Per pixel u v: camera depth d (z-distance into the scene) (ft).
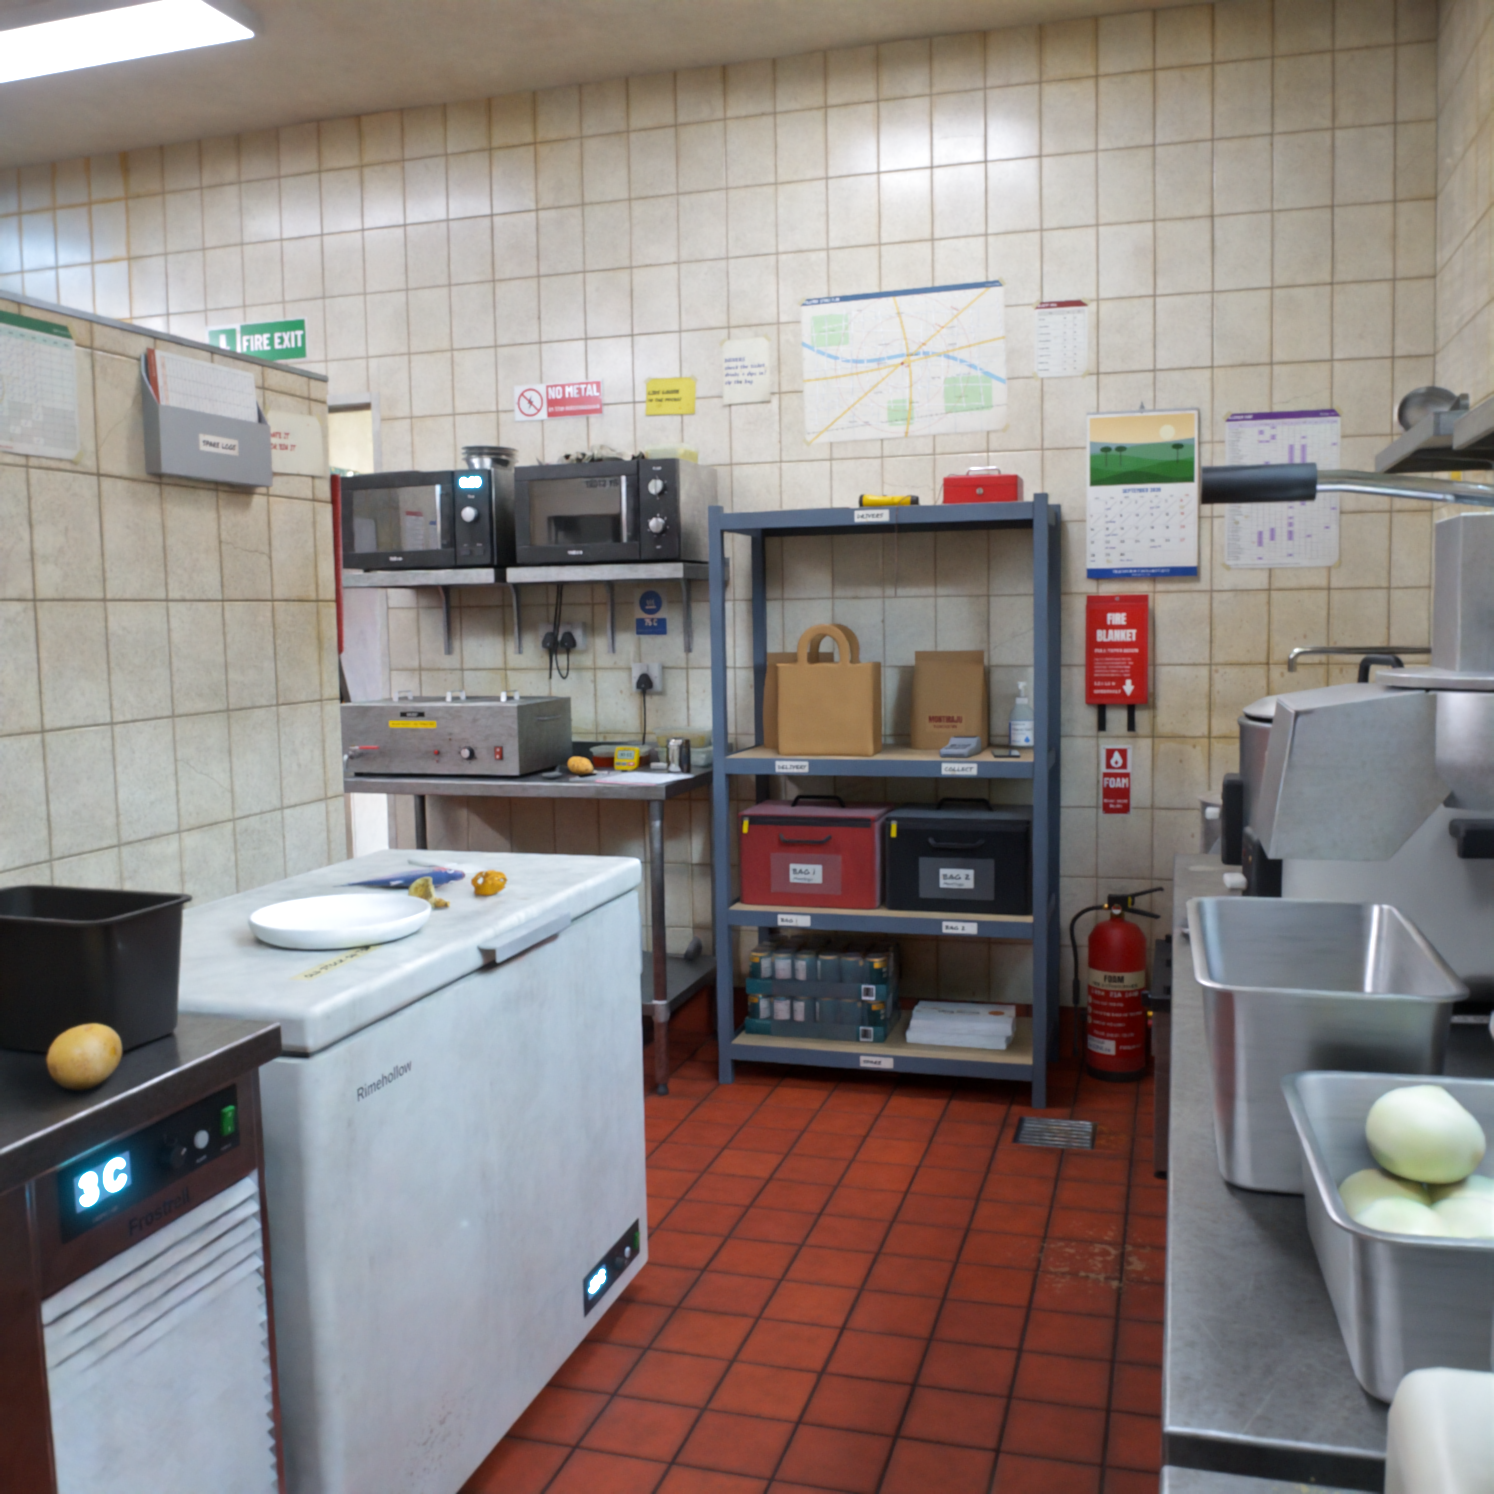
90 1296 4.513
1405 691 3.284
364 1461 5.918
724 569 12.771
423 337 14.938
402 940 6.720
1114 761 13.302
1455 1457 1.665
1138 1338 8.364
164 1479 4.790
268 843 9.056
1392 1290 2.281
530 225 14.476
